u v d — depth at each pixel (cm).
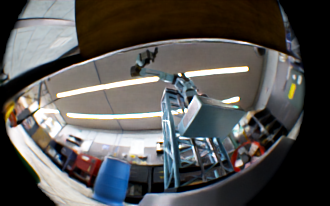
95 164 141.7
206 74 219.0
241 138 171.3
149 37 20.1
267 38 13.5
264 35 13.5
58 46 94.0
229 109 31.3
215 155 29.6
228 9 13.9
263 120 147.0
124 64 217.8
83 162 141.0
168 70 220.5
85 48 21.1
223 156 28.3
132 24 18.7
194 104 35.0
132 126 312.5
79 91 247.0
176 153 30.7
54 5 18.5
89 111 297.1
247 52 175.0
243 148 80.9
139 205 9.1
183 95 67.3
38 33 28.7
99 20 17.8
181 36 19.6
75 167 150.9
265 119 146.4
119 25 18.7
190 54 200.4
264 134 123.9
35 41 33.5
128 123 306.6
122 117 295.1
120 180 73.5
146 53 64.8
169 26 18.7
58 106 312.7
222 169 21.5
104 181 63.1
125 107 275.0
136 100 261.5
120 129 326.1
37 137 139.7
